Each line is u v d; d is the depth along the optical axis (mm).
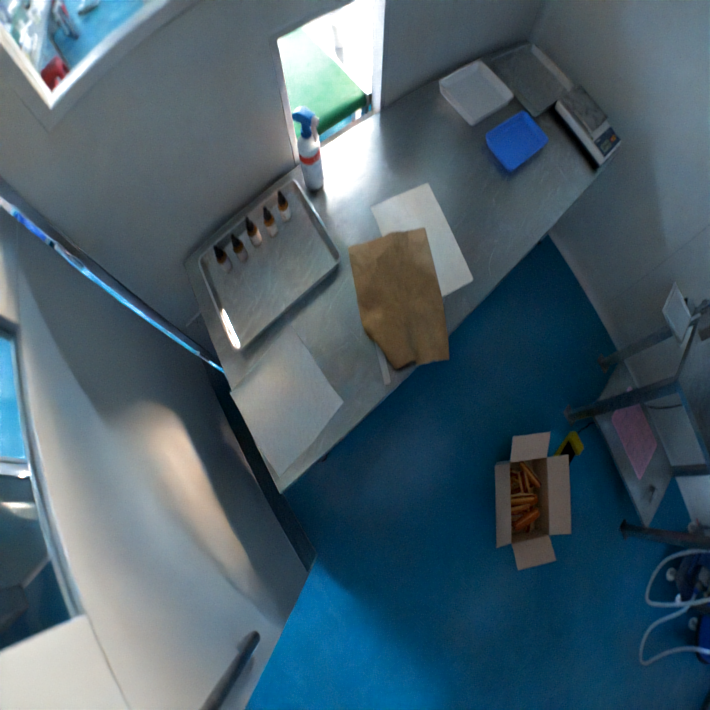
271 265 868
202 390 1129
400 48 864
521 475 1340
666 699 1054
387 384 799
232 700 394
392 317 808
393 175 942
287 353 813
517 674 1212
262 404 784
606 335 1618
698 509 1286
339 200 920
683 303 860
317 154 817
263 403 784
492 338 1610
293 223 898
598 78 1020
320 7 612
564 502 1228
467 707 1182
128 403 601
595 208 1389
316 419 776
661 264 1133
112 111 456
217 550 651
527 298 1664
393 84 972
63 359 430
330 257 872
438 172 948
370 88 1011
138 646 301
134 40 396
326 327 831
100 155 493
